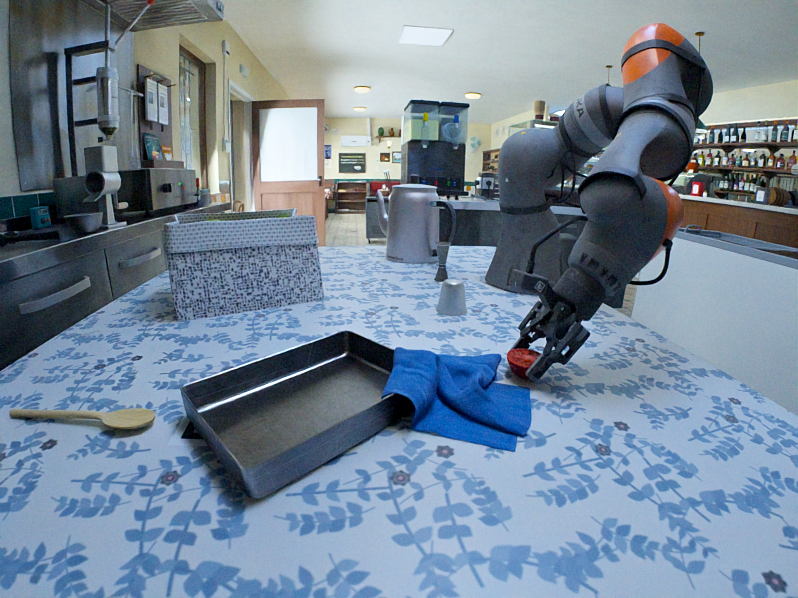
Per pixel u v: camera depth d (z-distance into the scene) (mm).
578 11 2992
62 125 1350
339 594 232
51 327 762
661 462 350
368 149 10691
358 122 10414
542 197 921
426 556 267
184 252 709
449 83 6356
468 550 271
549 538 276
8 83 1010
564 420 441
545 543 272
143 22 1668
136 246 1188
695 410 436
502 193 971
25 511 252
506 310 843
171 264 707
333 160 10690
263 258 793
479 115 9455
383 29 3916
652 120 492
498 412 435
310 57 4909
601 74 4814
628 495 312
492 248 1619
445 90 6914
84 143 1527
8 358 617
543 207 921
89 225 925
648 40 521
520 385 528
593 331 723
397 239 1284
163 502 298
